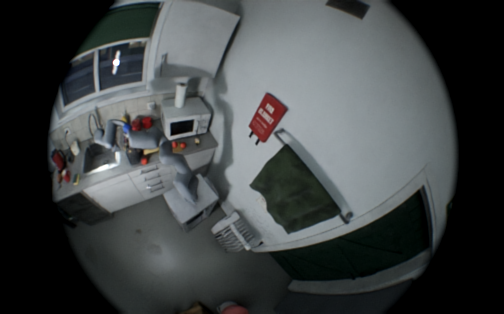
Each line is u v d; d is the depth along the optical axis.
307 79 0.576
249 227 1.405
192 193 0.755
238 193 1.353
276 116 0.743
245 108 0.962
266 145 0.912
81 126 0.383
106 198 0.658
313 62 0.515
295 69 0.601
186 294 0.759
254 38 0.697
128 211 1.056
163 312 0.387
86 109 0.366
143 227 1.067
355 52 0.337
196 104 1.192
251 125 0.908
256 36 0.680
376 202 0.439
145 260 0.806
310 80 0.567
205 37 0.633
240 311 0.702
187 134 1.192
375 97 0.357
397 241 0.364
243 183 1.234
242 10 0.643
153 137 0.486
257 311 0.852
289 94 0.682
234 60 0.899
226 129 1.210
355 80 0.402
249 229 1.421
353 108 0.457
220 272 1.163
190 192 0.731
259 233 1.289
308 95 0.605
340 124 0.529
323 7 0.296
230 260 1.331
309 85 0.581
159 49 0.495
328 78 0.496
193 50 0.672
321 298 0.710
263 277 1.291
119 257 0.586
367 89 0.374
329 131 0.581
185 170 0.691
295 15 0.434
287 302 0.950
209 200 1.061
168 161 0.563
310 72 0.550
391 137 0.344
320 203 0.585
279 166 0.734
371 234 0.564
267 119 0.796
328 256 0.872
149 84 0.828
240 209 1.425
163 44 0.485
